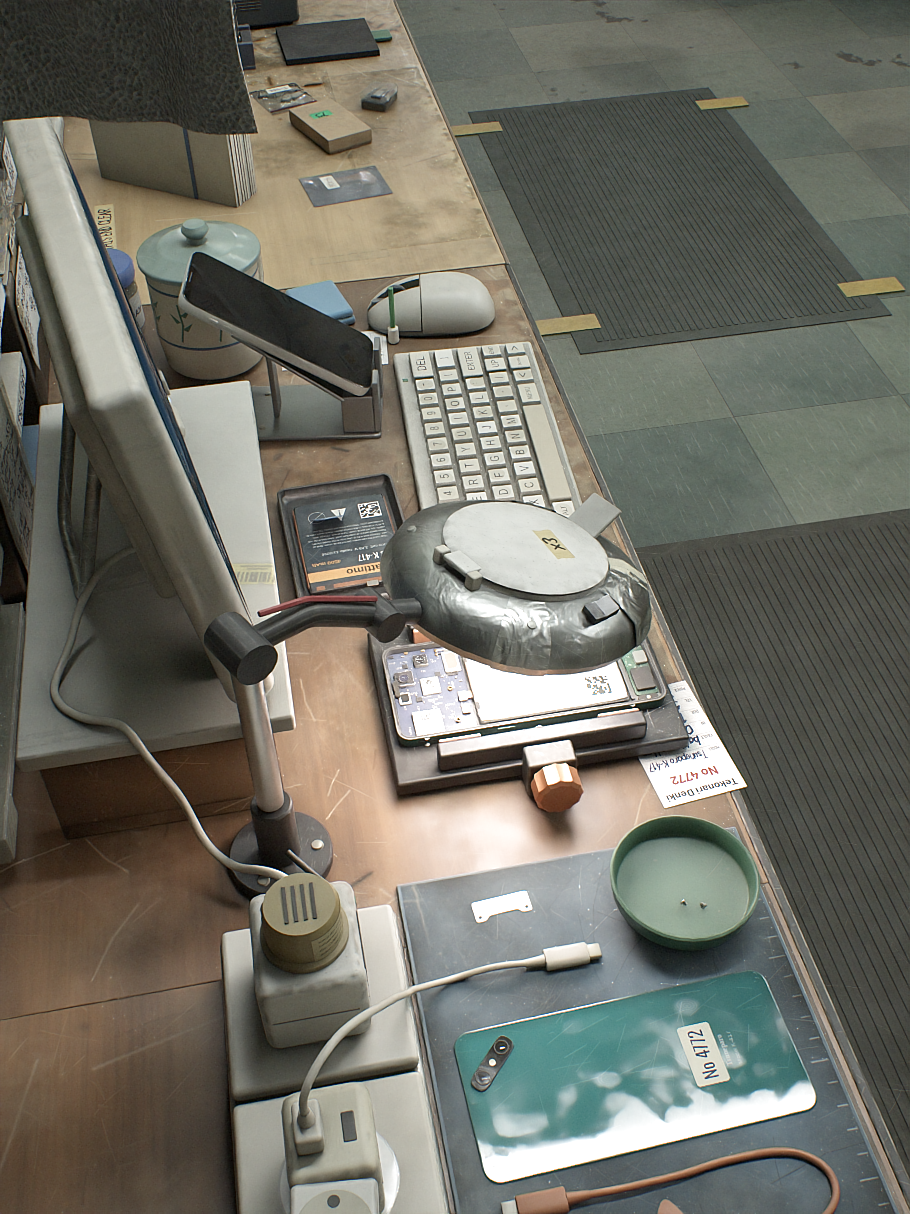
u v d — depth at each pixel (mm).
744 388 2323
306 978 559
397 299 1067
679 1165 582
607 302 2536
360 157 1318
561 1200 566
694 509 2086
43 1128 603
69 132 1374
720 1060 615
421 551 683
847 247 2673
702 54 3406
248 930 634
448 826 721
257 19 1559
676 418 2263
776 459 2175
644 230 2737
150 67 438
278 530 905
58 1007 647
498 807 729
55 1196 581
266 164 1311
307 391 1018
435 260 1167
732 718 1765
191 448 846
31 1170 589
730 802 729
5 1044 634
